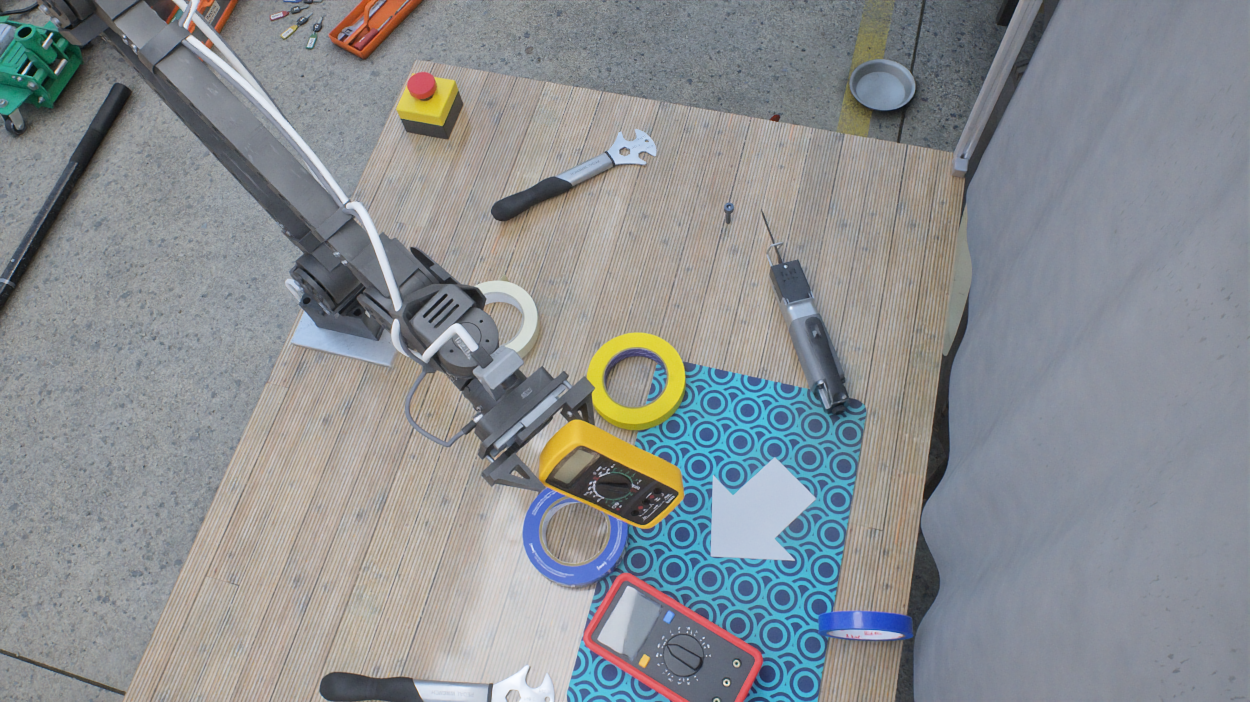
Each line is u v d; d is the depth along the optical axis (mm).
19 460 2093
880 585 1023
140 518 2017
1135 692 474
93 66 2605
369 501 1099
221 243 2317
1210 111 527
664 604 984
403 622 1035
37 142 2496
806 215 1235
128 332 2221
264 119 2483
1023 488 755
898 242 1209
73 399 2152
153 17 784
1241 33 499
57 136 2501
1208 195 503
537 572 1051
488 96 1355
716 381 1137
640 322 1181
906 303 1171
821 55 2467
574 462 869
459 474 1107
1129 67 724
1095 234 687
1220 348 471
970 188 1216
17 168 2461
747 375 1141
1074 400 641
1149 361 541
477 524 1079
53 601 1947
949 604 897
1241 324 453
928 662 919
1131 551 496
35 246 2321
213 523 1098
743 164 1277
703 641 966
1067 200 785
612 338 1173
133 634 1908
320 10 2645
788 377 1136
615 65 2492
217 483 2042
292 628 1039
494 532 1074
